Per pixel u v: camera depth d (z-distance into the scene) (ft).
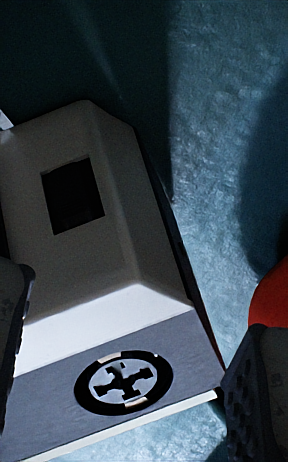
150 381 0.771
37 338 0.712
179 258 0.762
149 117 0.857
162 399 0.784
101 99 0.835
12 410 0.758
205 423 1.158
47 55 0.798
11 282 0.559
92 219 0.740
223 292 1.018
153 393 0.791
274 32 0.825
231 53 0.830
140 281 0.696
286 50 0.839
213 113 0.867
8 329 0.540
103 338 0.725
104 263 0.709
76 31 0.789
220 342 1.069
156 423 1.140
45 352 0.723
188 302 0.721
